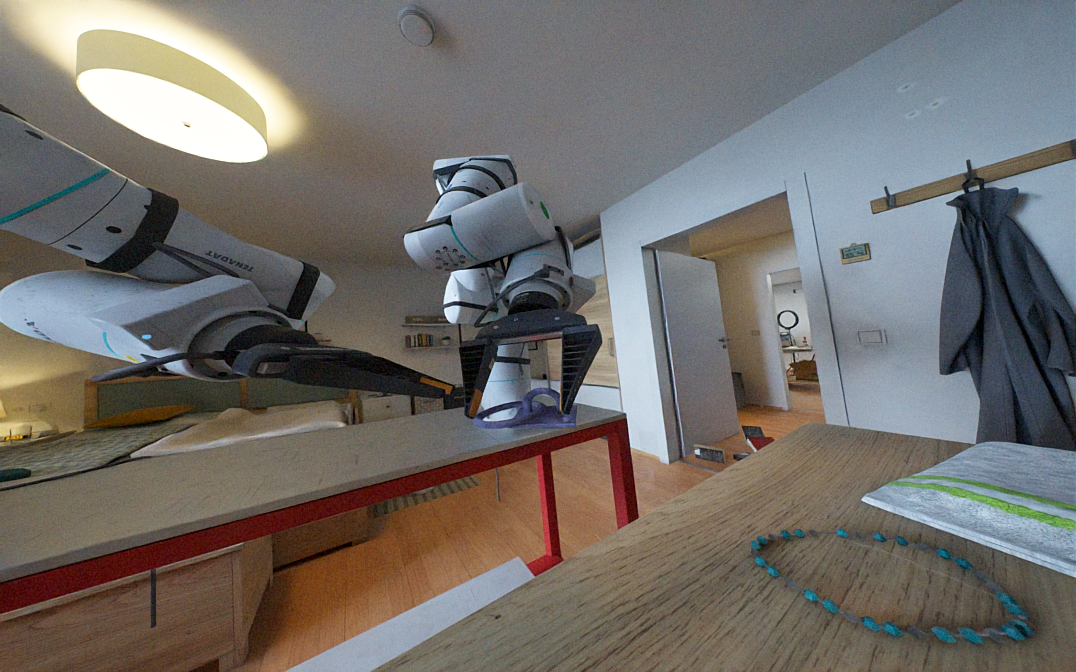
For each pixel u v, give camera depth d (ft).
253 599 2.938
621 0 2.956
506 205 1.171
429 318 11.823
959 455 1.016
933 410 3.421
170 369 0.803
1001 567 0.635
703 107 4.393
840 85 3.933
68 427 6.984
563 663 0.494
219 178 5.400
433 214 1.418
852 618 0.530
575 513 4.693
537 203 1.207
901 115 3.518
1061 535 0.662
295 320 1.315
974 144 3.122
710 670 0.471
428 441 1.781
